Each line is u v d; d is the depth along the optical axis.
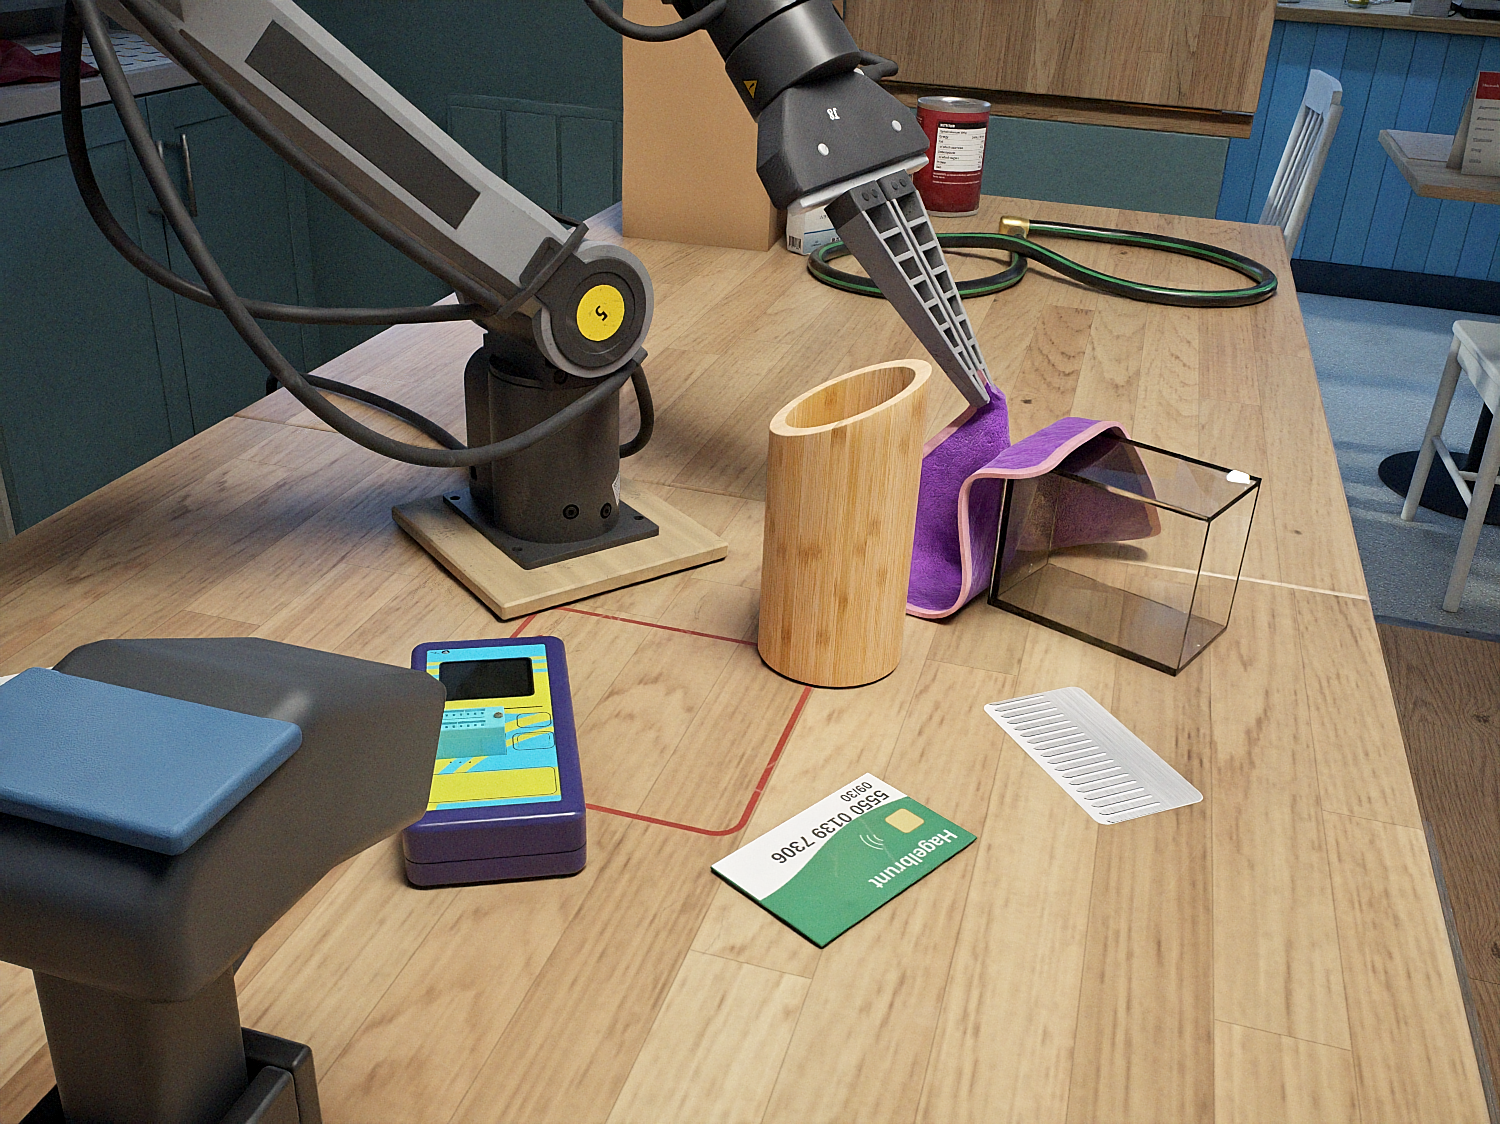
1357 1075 0.418
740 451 0.839
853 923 0.466
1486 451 2.562
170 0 0.479
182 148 2.274
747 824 0.515
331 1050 0.410
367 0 2.574
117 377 2.276
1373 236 4.616
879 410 0.544
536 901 0.472
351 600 0.653
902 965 0.453
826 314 1.102
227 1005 0.296
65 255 2.119
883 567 0.580
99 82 2.124
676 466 0.814
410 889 0.475
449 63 2.583
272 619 0.634
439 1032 0.418
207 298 0.562
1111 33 2.160
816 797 0.532
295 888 0.282
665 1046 0.417
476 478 0.726
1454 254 4.569
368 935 0.454
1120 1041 0.427
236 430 0.834
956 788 0.541
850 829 0.511
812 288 1.167
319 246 2.830
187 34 0.489
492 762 0.496
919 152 0.688
